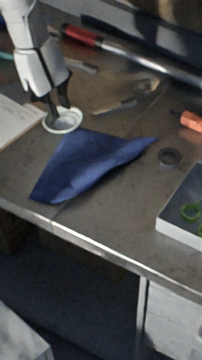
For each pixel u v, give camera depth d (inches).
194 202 44.83
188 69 55.52
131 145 46.42
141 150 46.77
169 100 52.17
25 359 42.61
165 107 51.48
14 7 37.62
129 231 42.17
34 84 42.06
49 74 42.47
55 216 42.02
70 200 43.09
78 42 55.32
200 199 45.13
